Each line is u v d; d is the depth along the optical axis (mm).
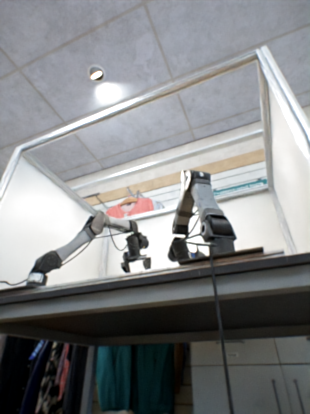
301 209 931
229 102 2400
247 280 505
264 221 1442
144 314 872
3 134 2706
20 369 1695
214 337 1186
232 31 1901
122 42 1960
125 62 2086
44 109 2457
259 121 2582
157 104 2416
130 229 1274
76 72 2153
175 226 1020
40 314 666
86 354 1660
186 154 1325
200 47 1993
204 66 2115
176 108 2453
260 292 494
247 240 1423
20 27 1873
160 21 1846
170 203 2442
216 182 2360
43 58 2056
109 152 2934
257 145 2426
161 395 1318
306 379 1075
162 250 1610
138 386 1381
